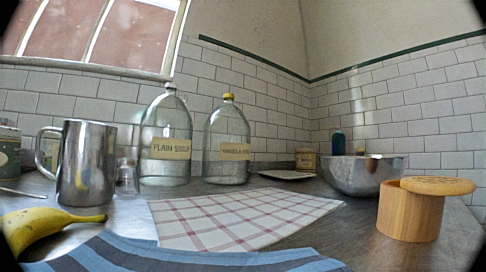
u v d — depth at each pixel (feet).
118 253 0.332
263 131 2.716
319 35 3.401
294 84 3.296
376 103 2.348
